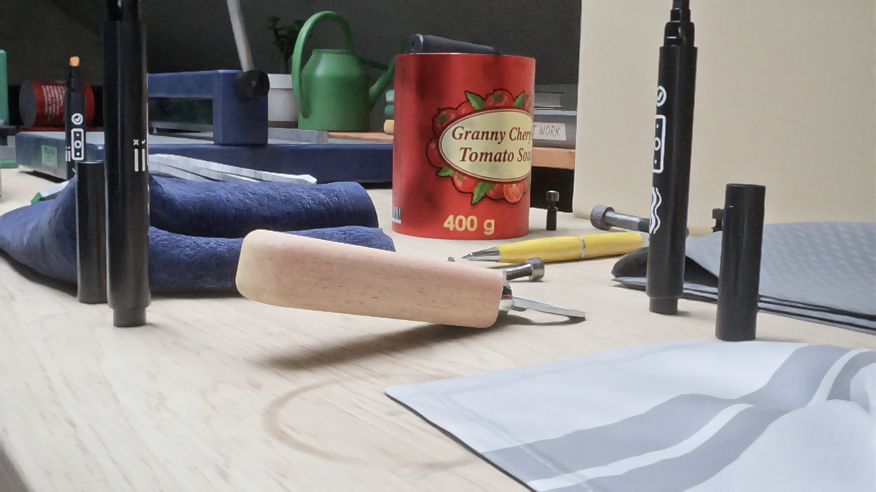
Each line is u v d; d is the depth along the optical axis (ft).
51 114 5.685
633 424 0.744
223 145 3.384
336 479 0.639
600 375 0.856
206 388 0.837
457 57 1.801
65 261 1.222
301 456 0.679
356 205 1.368
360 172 3.705
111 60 1.010
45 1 11.950
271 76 5.410
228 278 1.232
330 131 4.773
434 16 6.594
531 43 6.216
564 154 3.155
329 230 1.300
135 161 1.030
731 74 1.909
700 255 1.339
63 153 3.498
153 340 1.002
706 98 1.965
